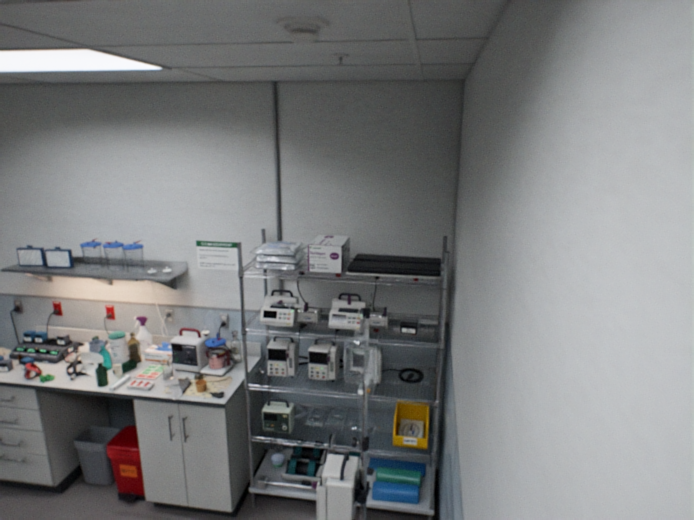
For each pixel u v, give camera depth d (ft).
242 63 7.420
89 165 11.015
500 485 3.070
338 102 9.773
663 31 1.157
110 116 10.630
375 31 5.028
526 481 2.352
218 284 11.272
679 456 0.990
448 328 10.434
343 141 9.959
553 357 1.982
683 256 1.014
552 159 2.168
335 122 9.885
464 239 7.262
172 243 11.189
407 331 9.466
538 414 2.183
